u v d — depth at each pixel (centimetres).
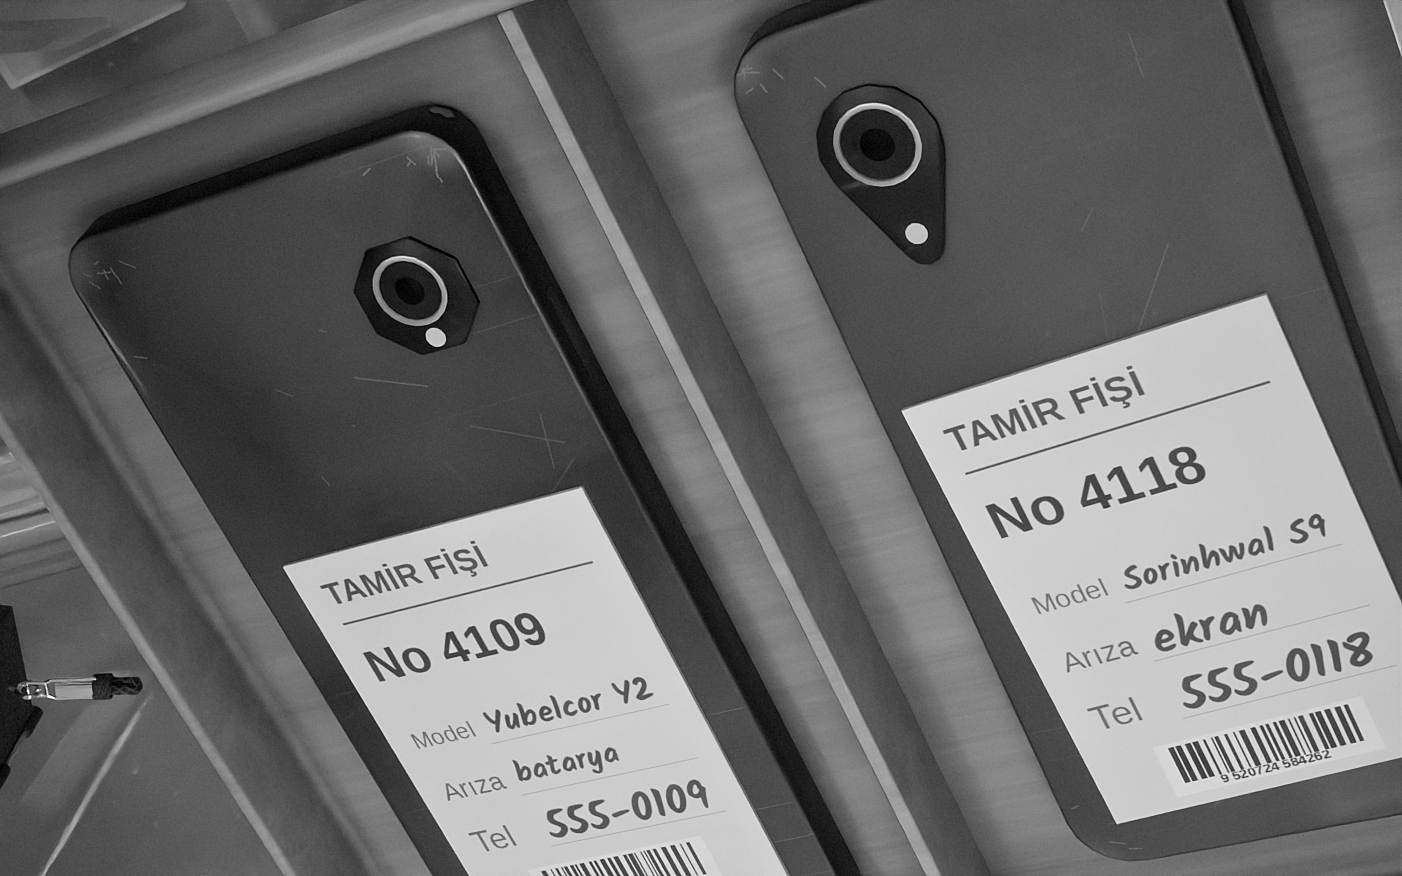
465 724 48.6
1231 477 42.0
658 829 49.0
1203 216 39.7
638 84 41.7
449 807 49.9
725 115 41.6
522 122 42.5
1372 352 41.4
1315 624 43.3
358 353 44.5
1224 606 43.5
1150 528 42.9
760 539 43.9
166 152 44.4
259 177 43.1
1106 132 39.3
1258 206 39.4
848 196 40.7
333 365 44.8
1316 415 41.1
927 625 46.4
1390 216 40.1
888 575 45.9
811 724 48.2
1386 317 41.0
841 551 45.9
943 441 42.9
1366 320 41.1
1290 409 41.1
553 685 47.6
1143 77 38.7
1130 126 39.1
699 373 42.6
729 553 46.5
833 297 41.9
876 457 44.6
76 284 45.1
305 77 40.8
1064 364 41.6
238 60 42.3
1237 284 40.2
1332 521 42.1
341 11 42.1
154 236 44.1
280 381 45.2
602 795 48.8
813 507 45.5
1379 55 38.7
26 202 45.6
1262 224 39.5
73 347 47.2
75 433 47.6
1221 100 38.6
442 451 45.3
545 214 43.4
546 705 47.9
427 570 46.8
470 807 49.8
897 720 46.8
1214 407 41.4
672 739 47.7
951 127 39.8
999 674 45.4
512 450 44.9
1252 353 40.7
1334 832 46.9
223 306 44.6
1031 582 44.1
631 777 48.4
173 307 44.9
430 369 44.4
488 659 47.6
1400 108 39.1
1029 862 48.9
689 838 49.0
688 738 47.6
